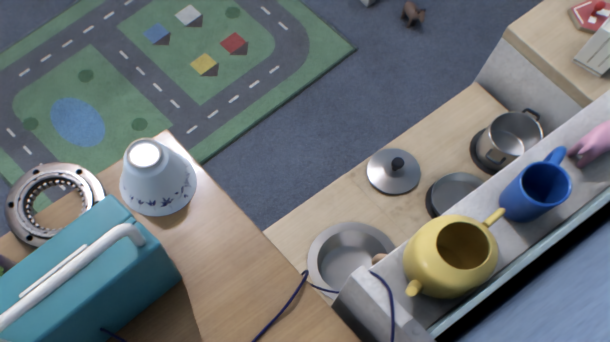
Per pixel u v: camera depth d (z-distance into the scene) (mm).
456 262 447
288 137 1373
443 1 1467
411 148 787
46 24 1455
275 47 1432
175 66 1421
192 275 472
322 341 457
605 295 218
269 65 1419
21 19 1466
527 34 715
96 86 1409
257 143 1370
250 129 1380
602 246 336
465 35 1441
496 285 395
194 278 472
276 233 758
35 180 480
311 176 1347
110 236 329
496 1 1465
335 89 1406
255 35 1441
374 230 755
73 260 325
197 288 470
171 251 478
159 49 1434
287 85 1403
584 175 467
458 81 1408
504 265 449
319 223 761
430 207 764
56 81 1413
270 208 1327
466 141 789
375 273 420
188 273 473
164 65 1422
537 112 775
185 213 486
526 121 750
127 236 370
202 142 1366
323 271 790
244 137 1375
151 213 482
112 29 1450
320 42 1434
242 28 1447
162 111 1389
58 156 1361
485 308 472
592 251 345
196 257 476
